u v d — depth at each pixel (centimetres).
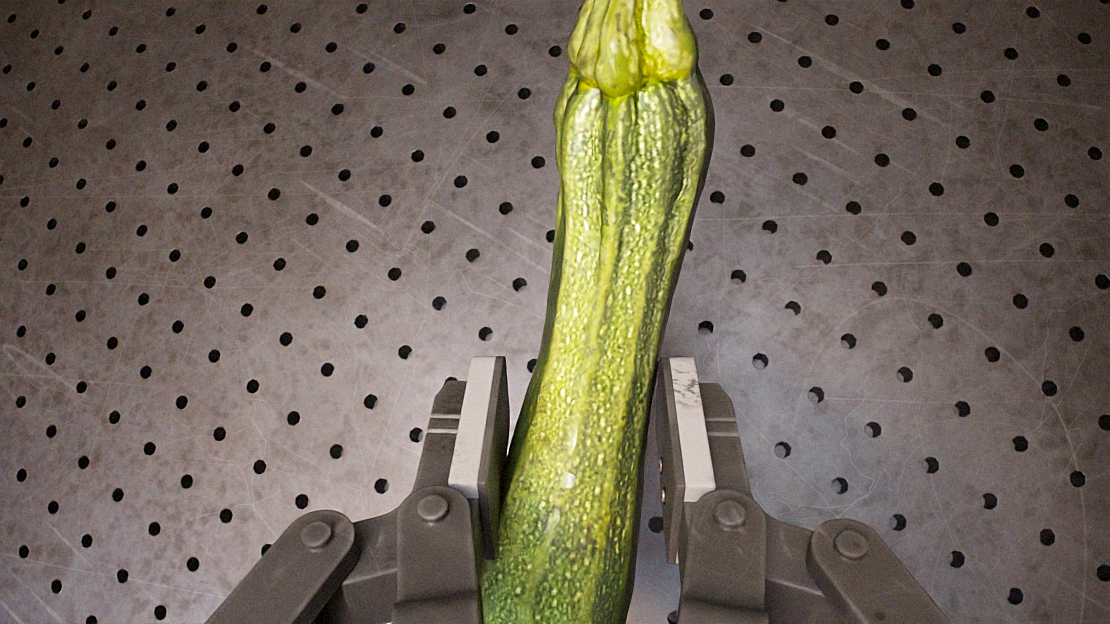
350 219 34.5
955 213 30.2
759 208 31.6
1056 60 31.1
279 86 37.0
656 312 15.3
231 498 32.1
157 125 37.7
